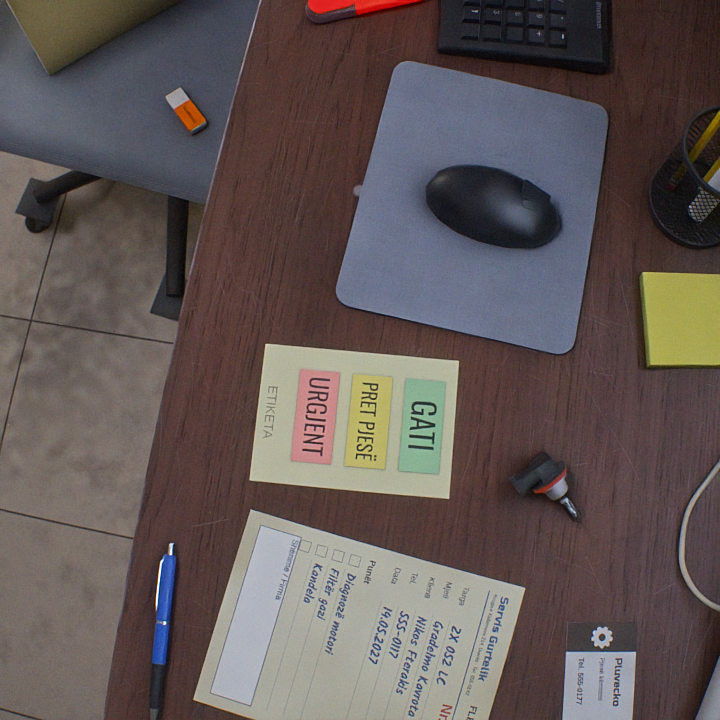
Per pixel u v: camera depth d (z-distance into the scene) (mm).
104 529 1370
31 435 1408
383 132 711
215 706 601
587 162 706
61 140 1002
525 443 651
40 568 1353
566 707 601
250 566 627
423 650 612
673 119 722
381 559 628
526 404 659
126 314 1461
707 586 624
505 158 706
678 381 664
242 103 723
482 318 672
